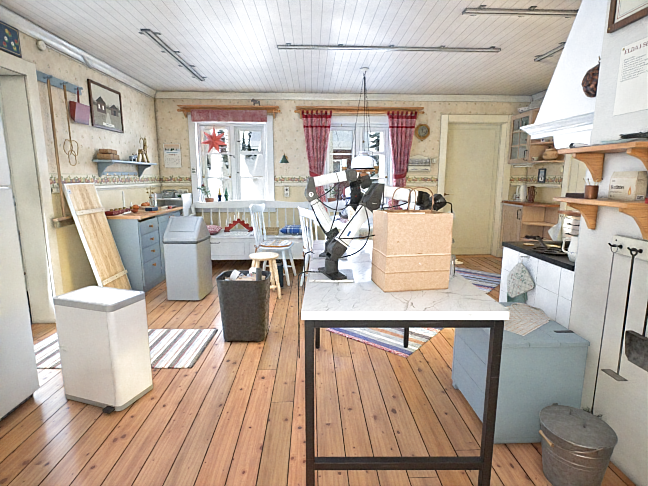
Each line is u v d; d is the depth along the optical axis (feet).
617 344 5.246
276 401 6.791
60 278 10.506
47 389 7.163
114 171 13.541
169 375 7.673
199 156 17.699
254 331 9.126
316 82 15.225
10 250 6.297
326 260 5.378
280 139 17.563
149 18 9.075
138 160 14.838
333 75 14.167
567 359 5.487
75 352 6.570
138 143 15.435
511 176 18.323
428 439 5.815
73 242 11.189
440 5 8.364
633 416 4.991
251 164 18.274
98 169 12.490
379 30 9.799
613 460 5.327
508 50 11.336
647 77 4.750
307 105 17.353
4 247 6.174
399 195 5.471
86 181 11.852
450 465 4.429
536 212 16.722
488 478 4.461
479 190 18.909
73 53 11.133
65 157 10.846
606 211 5.429
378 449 5.600
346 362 8.220
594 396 5.482
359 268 5.946
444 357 8.454
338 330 9.881
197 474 5.126
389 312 4.064
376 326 4.126
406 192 5.490
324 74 14.030
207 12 8.738
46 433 5.938
